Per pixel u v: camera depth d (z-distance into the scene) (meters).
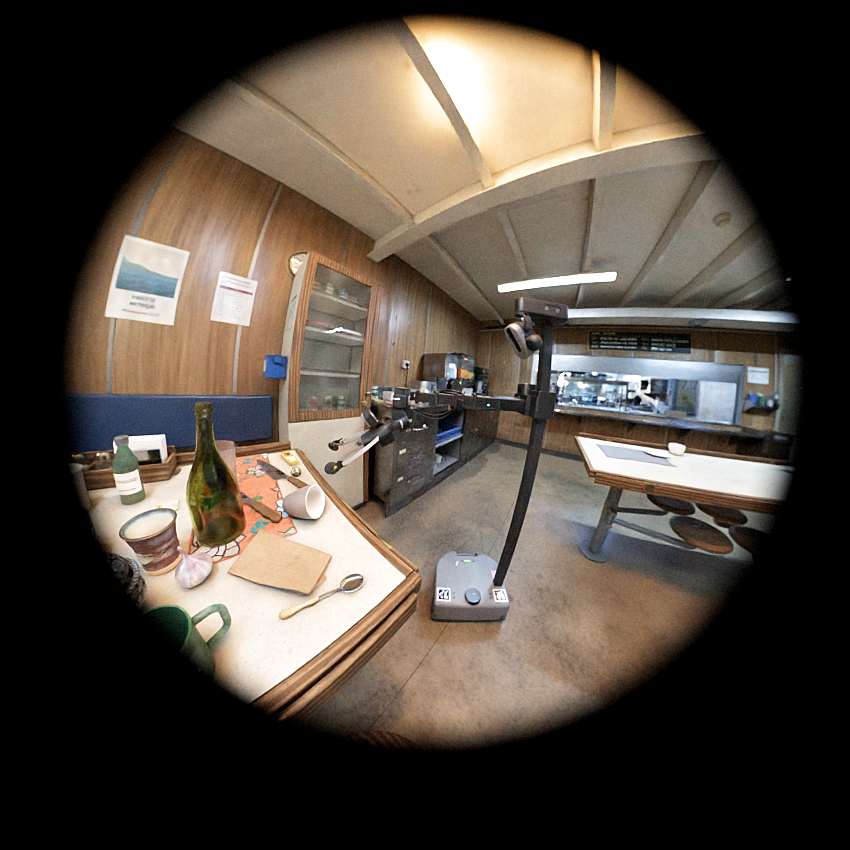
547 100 0.355
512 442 3.100
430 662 0.368
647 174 0.478
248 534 0.246
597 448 0.974
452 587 0.603
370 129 0.552
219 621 0.099
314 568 0.218
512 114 0.445
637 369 1.996
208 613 0.080
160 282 0.457
